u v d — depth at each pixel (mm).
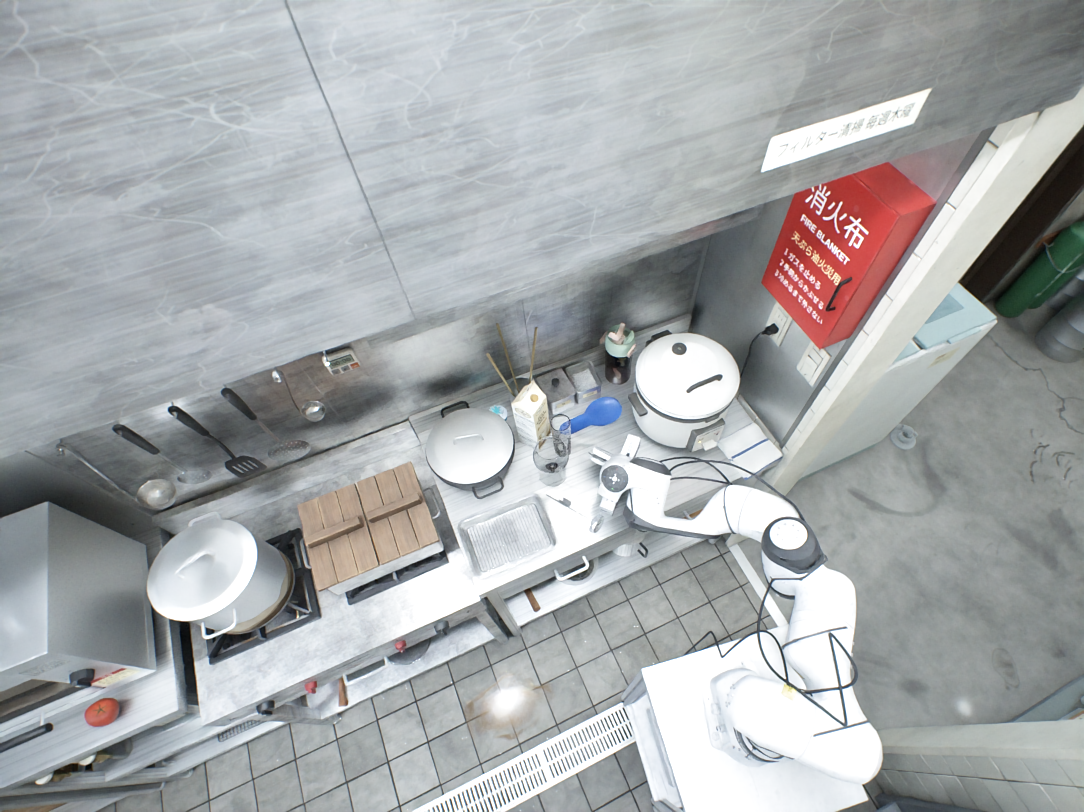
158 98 297
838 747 845
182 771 1834
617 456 1398
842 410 1420
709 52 414
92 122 294
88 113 290
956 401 2687
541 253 505
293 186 364
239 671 1390
